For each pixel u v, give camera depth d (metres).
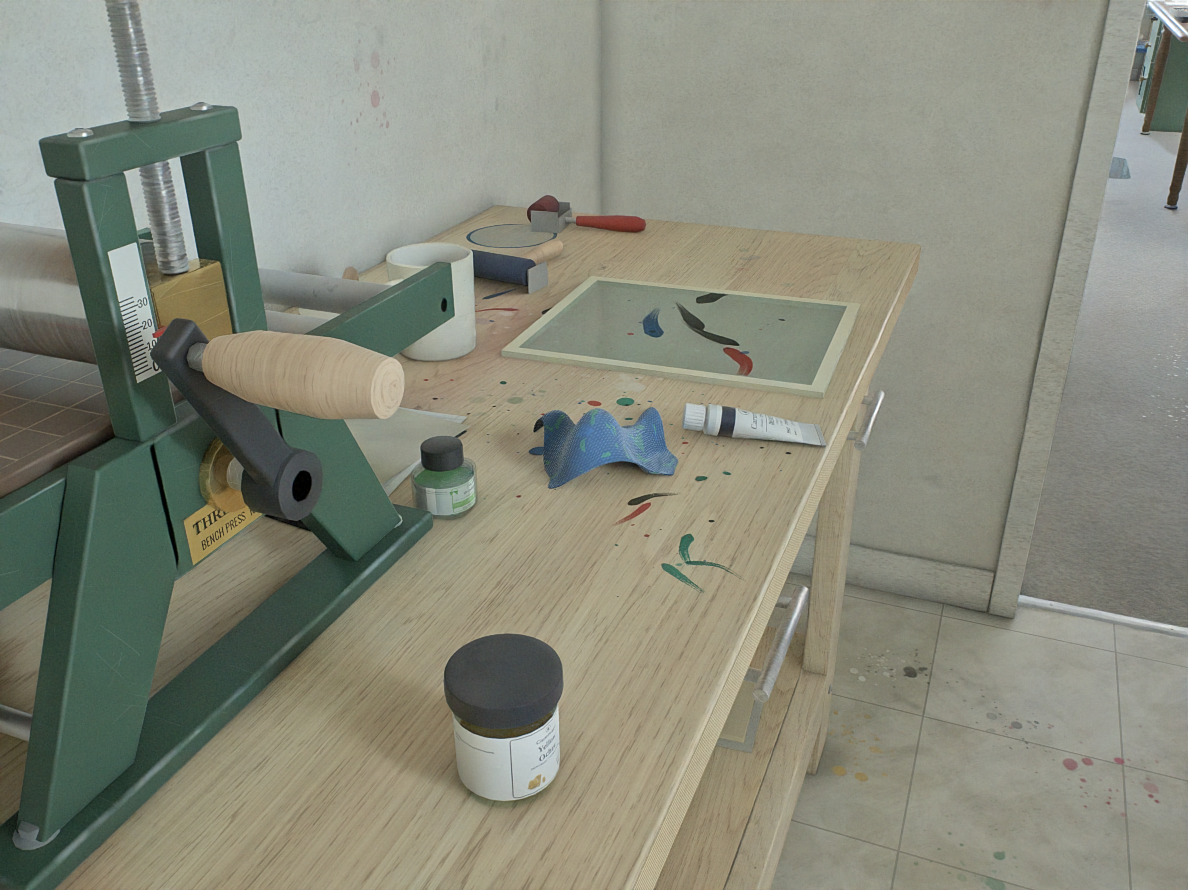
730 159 1.826
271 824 0.485
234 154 0.497
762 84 1.751
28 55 0.801
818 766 1.639
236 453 0.478
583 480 0.782
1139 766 1.632
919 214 1.743
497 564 0.680
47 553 0.455
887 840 1.506
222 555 0.693
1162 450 2.599
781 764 1.369
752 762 1.373
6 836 0.462
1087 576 2.105
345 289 0.723
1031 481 1.851
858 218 1.784
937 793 1.586
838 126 1.733
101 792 0.485
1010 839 1.505
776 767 1.364
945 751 1.666
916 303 1.808
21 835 0.459
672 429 0.859
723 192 1.856
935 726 1.718
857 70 1.685
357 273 1.137
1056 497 2.393
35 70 0.809
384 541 0.681
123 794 0.484
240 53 1.012
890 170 1.731
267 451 0.488
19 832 0.458
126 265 0.446
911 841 1.504
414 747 0.529
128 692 0.490
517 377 0.961
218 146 0.487
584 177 1.857
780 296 1.142
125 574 0.476
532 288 1.178
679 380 0.950
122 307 0.448
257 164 1.061
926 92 1.660
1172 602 2.022
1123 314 3.492
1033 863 1.467
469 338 1.005
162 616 0.503
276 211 1.100
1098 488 2.429
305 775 0.513
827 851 1.489
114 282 0.442
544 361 0.994
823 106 1.729
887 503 1.990
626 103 1.855
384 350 0.680
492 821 0.485
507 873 0.459
